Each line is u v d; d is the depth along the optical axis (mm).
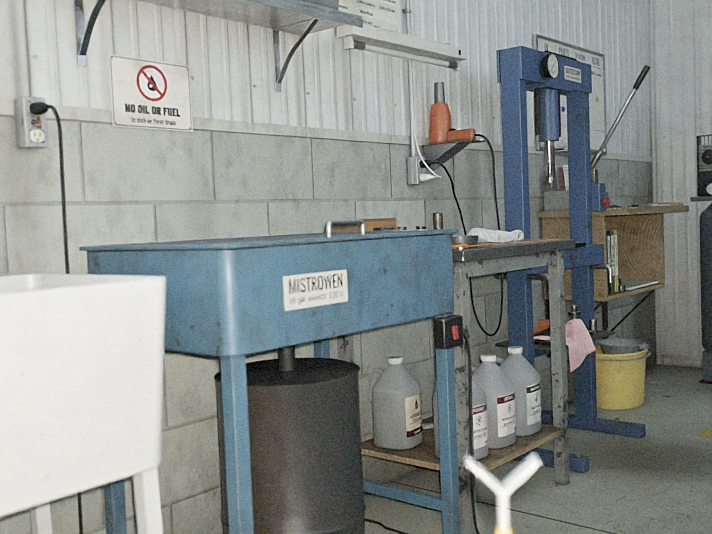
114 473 1361
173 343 1678
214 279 1576
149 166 2112
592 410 3430
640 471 2886
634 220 4151
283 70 2435
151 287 1394
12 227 1833
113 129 2030
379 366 2842
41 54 1892
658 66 4728
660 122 4745
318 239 1739
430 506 2220
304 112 2549
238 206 2344
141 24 2099
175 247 1643
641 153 4678
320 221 2608
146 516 1429
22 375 1227
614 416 3666
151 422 1412
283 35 2485
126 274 1774
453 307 2147
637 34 4625
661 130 4748
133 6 2078
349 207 2716
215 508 2284
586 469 2905
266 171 2427
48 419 1264
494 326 3432
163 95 2140
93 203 1992
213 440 2277
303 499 1879
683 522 2408
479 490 2756
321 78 2619
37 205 1882
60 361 1273
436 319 2093
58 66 1922
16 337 1216
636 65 4599
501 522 872
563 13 3921
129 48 2072
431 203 3078
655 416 3637
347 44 2499
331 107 2656
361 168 2764
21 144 1825
